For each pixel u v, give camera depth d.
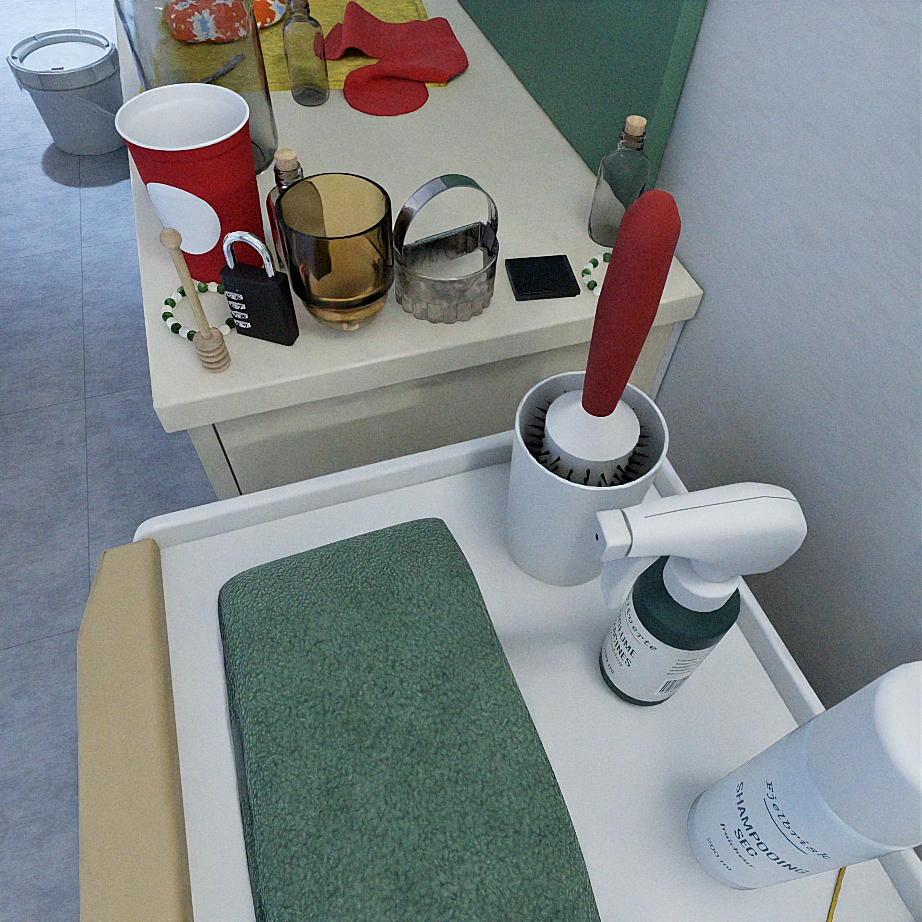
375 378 0.515
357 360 0.501
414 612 0.397
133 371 1.698
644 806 0.380
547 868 0.332
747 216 0.497
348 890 0.320
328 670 0.376
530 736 0.365
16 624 1.306
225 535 0.471
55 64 2.116
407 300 0.523
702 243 0.553
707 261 0.553
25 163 2.212
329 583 0.410
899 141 0.371
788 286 0.475
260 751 0.354
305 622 0.390
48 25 2.799
